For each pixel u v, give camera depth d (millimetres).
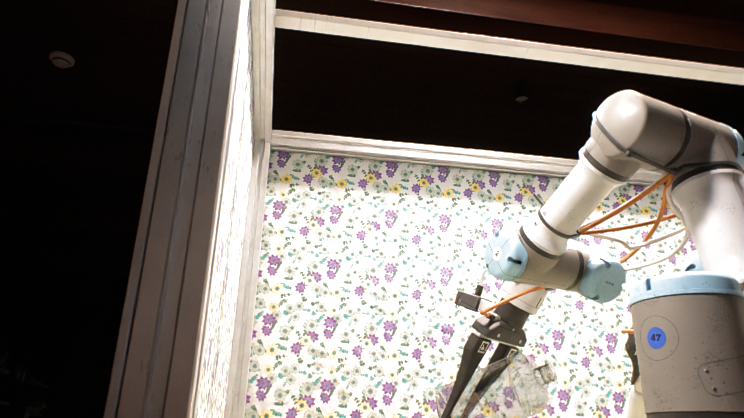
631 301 542
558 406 1412
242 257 1376
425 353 1405
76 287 8968
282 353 1351
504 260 745
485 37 1170
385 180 1553
